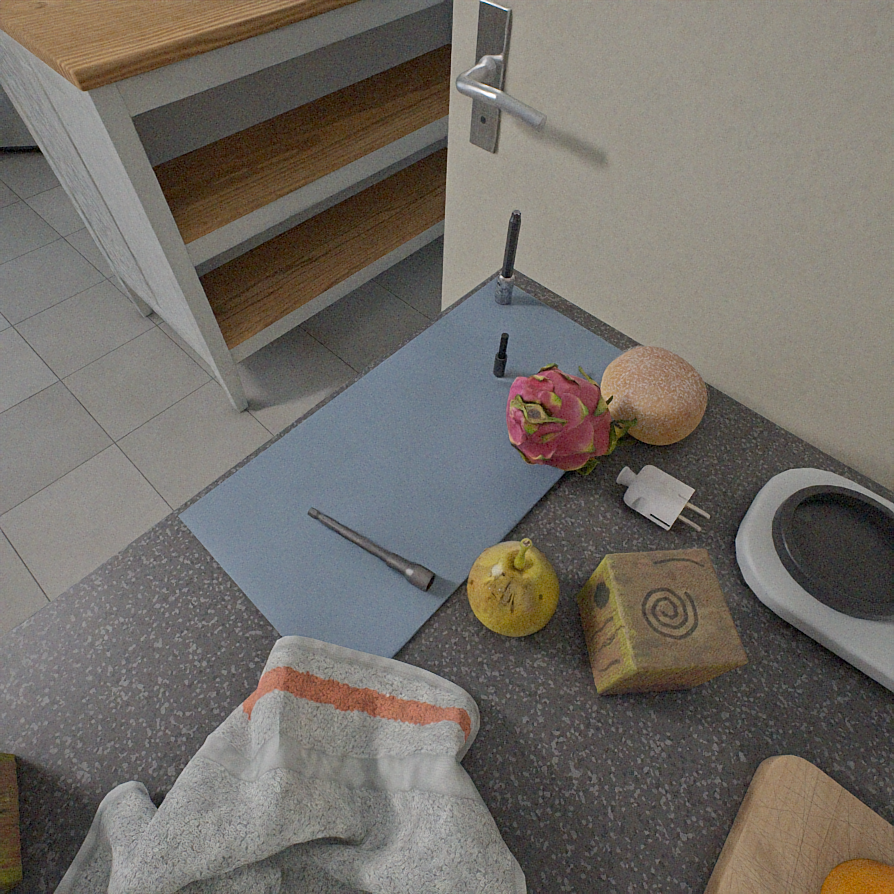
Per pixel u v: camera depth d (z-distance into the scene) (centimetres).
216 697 35.0
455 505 42.8
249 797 28.1
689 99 50.4
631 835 31.5
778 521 39.6
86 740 33.6
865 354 53.0
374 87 154.1
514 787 32.6
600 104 56.3
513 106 56.4
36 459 150.1
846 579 38.1
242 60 102.6
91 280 191.6
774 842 30.2
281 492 43.1
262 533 41.1
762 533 40.0
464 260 85.8
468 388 49.5
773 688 36.1
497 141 67.9
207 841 25.3
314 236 167.1
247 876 26.5
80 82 85.7
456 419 47.5
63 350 172.9
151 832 25.4
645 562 32.7
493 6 57.5
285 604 38.2
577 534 42.0
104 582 39.1
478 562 35.6
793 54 43.6
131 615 37.8
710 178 53.1
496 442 46.2
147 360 171.3
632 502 41.7
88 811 31.6
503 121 65.5
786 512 39.6
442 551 40.6
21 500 143.0
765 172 49.6
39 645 36.6
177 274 118.0
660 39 49.2
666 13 47.8
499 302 55.6
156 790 32.2
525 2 55.5
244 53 102.2
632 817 32.0
